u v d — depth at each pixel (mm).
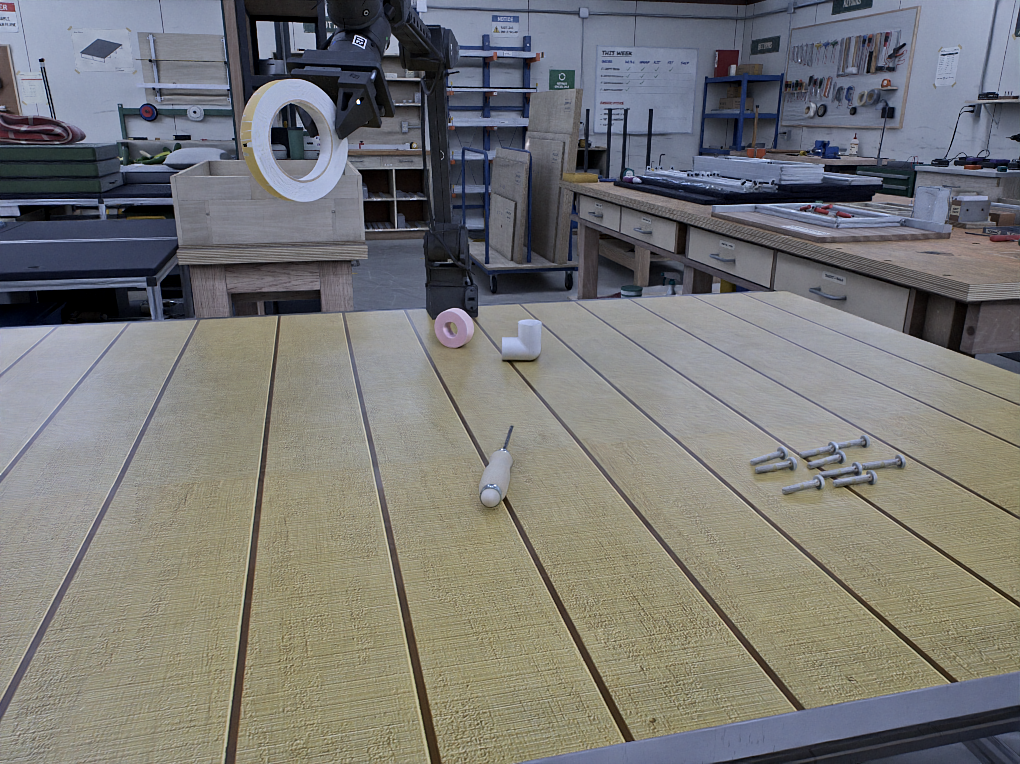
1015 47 5770
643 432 1070
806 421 1113
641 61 9060
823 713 578
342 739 541
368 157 8100
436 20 8433
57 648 632
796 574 740
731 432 1073
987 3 5978
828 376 1308
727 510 860
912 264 1972
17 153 3941
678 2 8971
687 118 9391
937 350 1459
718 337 1536
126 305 3135
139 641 641
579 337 1529
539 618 672
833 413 1144
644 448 1019
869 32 7183
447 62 1329
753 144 8469
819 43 7869
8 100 7730
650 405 1171
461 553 771
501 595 704
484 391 1226
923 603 698
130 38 7832
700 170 4101
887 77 7000
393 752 531
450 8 8400
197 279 2175
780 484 922
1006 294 1772
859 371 1335
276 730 549
